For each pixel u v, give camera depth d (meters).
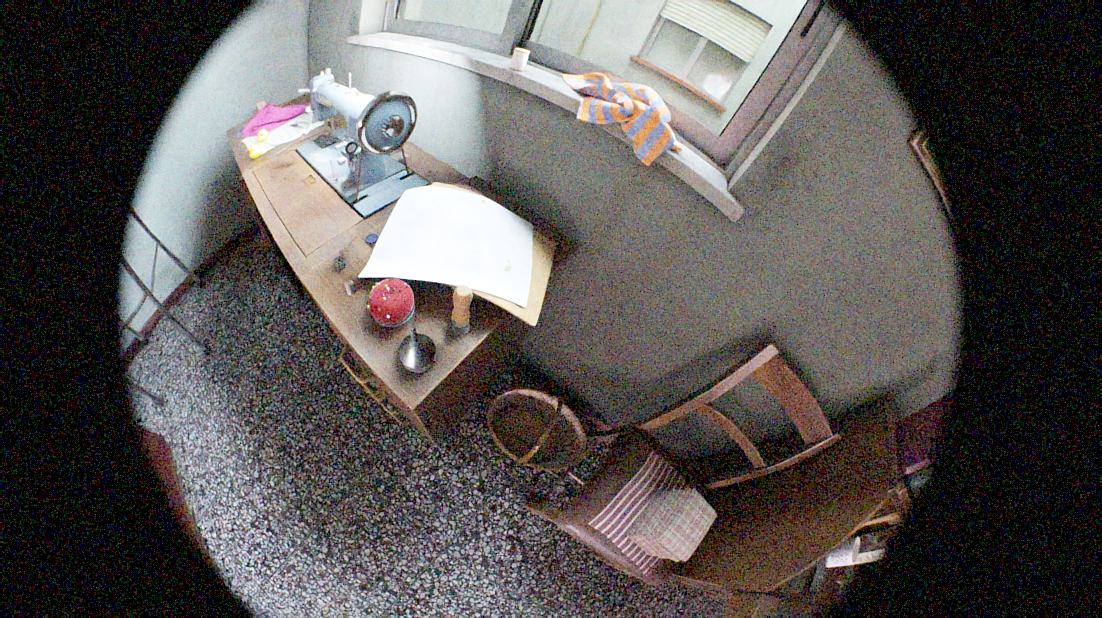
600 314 0.776
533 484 0.993
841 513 0.266
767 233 0.394
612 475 0.650
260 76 0.575
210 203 0.736
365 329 0.369
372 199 0.520
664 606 0.759
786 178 0.319
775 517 0.432
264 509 0.564
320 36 0.594
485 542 0.819
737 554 0.439
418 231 0.443
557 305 0.857
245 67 0.465
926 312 0.198
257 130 0.529
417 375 0.362
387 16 0.536
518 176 0.637
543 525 0.910
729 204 0.387
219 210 0.814
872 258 0.268
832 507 0.300
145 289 0.323
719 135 0.444
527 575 0.777
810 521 0.329
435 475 0.908
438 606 0.615
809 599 0.247
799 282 0.397
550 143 0.536
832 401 0.452
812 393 0.443
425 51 0.475
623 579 0.829
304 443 0.783
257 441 0.693
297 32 0.554
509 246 0.468
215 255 0.907
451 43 0.531
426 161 0.642
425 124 0.677
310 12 0.504
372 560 0.645
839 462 0.363
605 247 0.631
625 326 0.748
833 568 0.302
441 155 0.726
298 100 0.706
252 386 0.788
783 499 0.452
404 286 0.382
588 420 1.203
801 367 0.479
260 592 0.325
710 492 0.724
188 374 0.630
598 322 0.800
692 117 0.453
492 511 0.894
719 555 0.485
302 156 0.537
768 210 0.370
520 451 1.045
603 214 0.580
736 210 0.386
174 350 0.621
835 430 0.403
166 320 0.641
